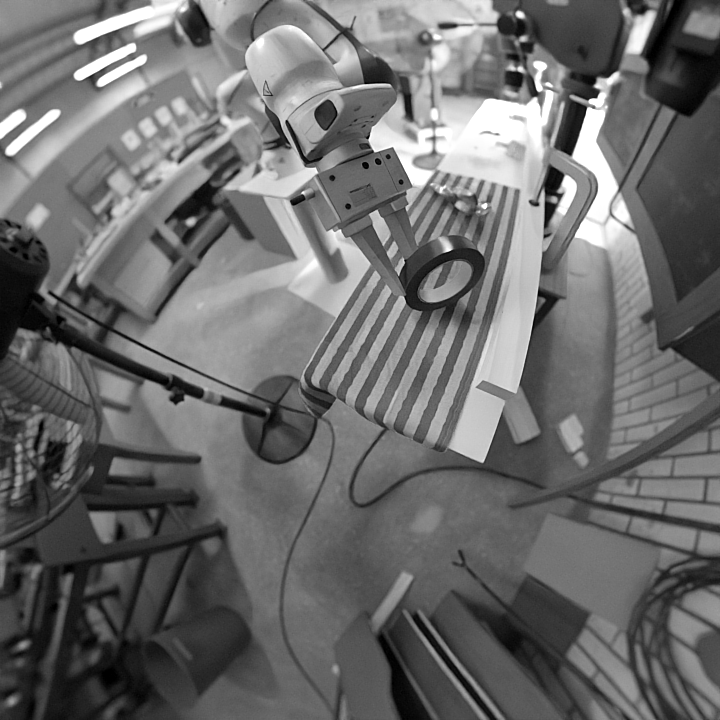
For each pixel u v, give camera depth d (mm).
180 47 2278
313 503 835
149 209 1138
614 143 488
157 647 290
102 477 485
